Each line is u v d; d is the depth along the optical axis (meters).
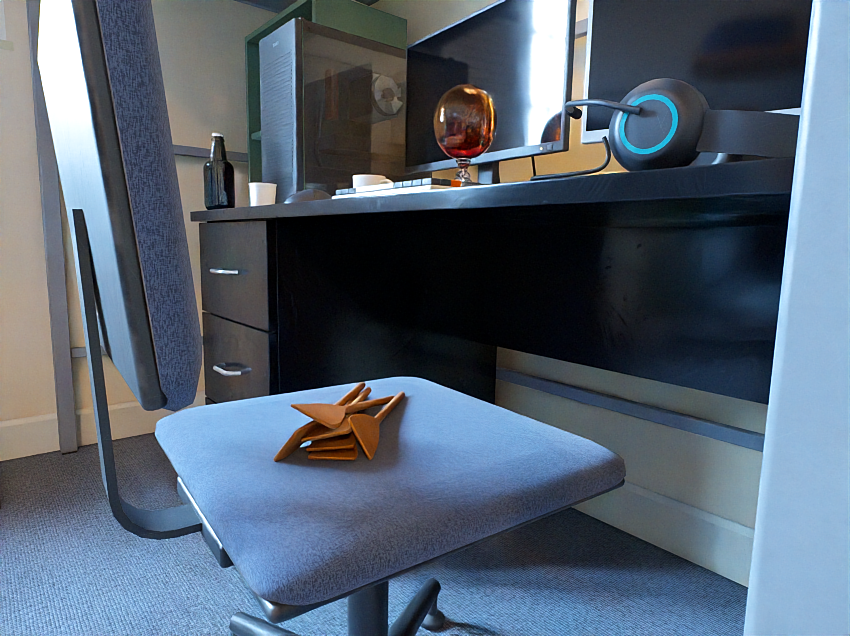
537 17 0.973
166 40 1.809
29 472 1.574
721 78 0.750
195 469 0.556
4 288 1.615
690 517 1.188
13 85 1.573
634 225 0.995
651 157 0.462
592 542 1.265
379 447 0.599
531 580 1.117
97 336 0.463
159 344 0.332
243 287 1.147
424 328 1.317
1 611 0.994
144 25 0.309
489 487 0.513
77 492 1.458
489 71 1.080
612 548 1.241
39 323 1.680
